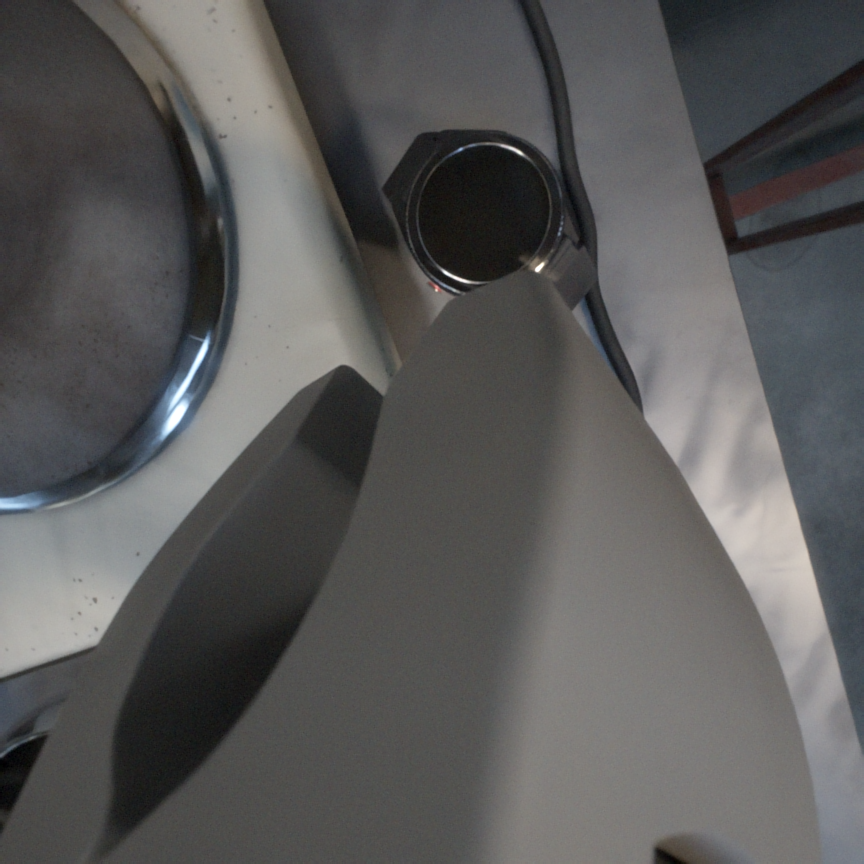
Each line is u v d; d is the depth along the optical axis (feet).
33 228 0.513
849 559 3.783
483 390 0.209
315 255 0.552
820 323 3.496
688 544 0.239
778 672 0.298
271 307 0.563
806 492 3.711
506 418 0.186
